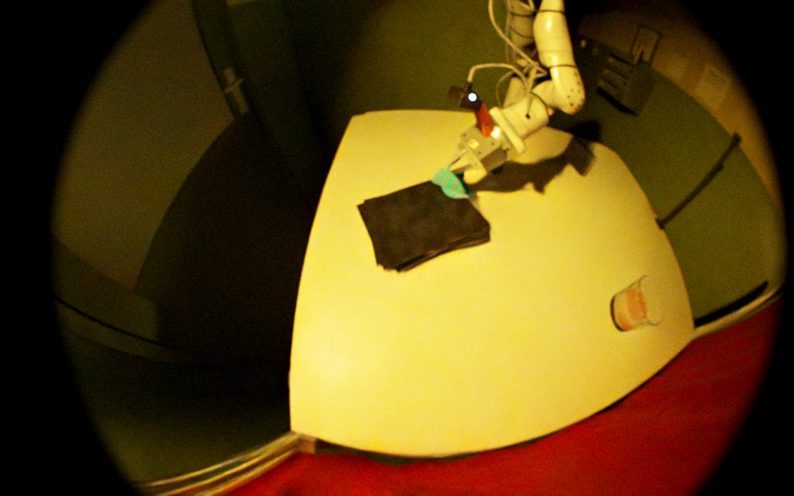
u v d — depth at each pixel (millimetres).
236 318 609
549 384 313
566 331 362
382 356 347
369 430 281
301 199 1129
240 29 295
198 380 365
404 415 298
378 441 271
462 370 337
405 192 461
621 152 1035
